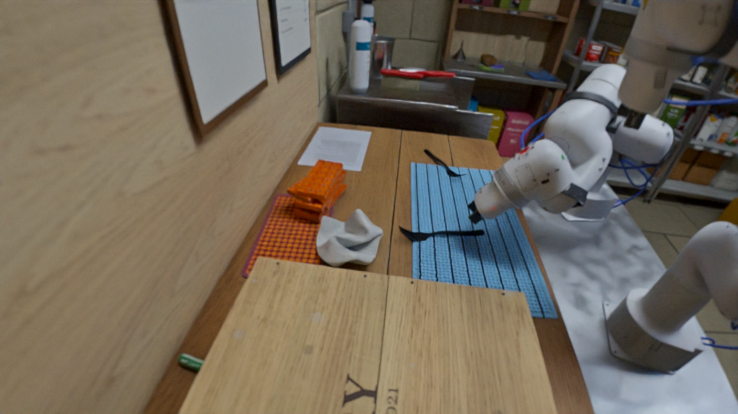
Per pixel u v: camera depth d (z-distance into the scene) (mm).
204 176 439
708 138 1990
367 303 364
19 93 186
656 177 2298
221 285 506
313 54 879
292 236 600
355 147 901
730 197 2149
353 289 378
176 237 392
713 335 1359
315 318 345
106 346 290
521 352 321
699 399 448
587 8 1939
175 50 342
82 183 251
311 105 930
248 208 596
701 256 397
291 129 782
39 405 215
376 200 708
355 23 983
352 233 600
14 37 174
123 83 279
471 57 2246
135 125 302
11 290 195
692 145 1942
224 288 501
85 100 242
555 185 470
